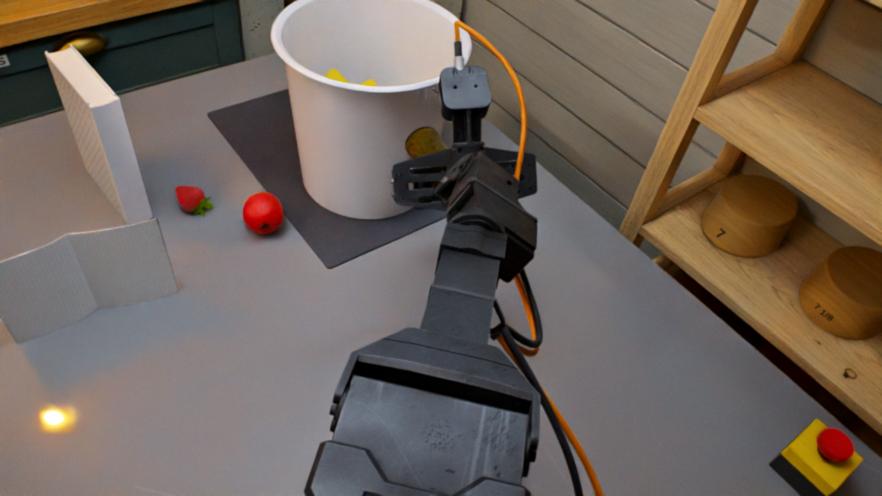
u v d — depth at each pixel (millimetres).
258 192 1058
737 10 963
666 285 1017
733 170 1431
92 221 978
